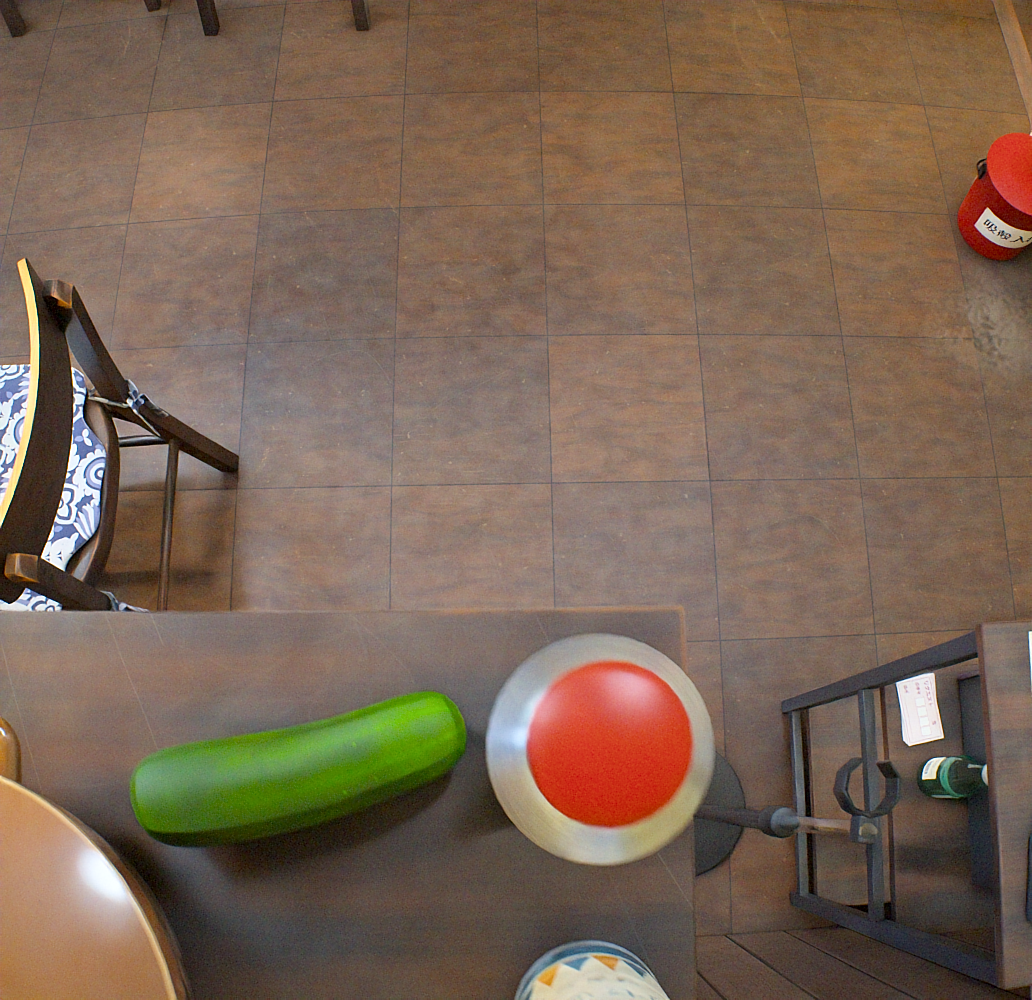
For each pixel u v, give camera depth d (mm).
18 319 1994
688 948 427
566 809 256
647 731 259
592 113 2126
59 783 445
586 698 261
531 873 436
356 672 461
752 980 1260
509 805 285
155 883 433
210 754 405
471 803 445
